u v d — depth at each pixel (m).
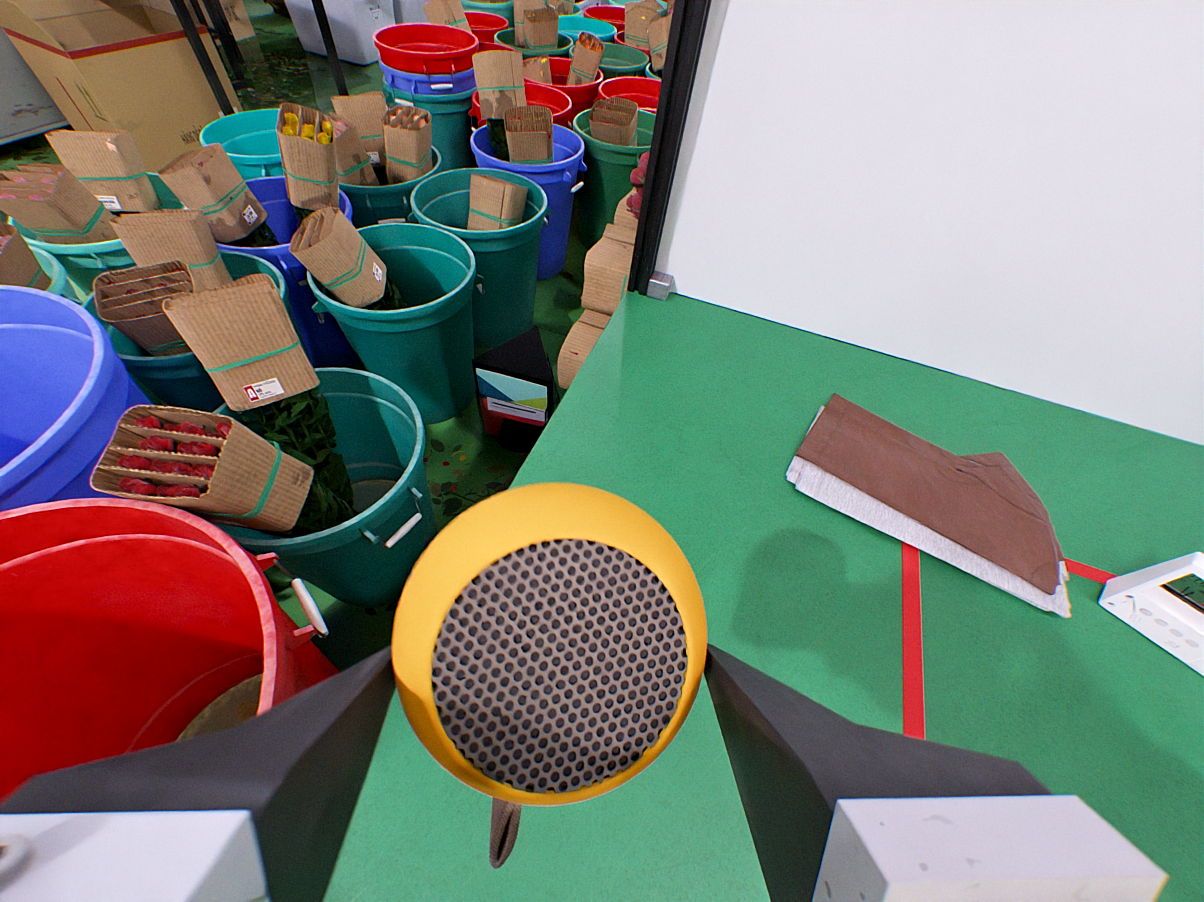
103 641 0.791
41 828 0.060
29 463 0.648
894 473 0.500
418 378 1.372
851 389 0.591
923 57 0.419
